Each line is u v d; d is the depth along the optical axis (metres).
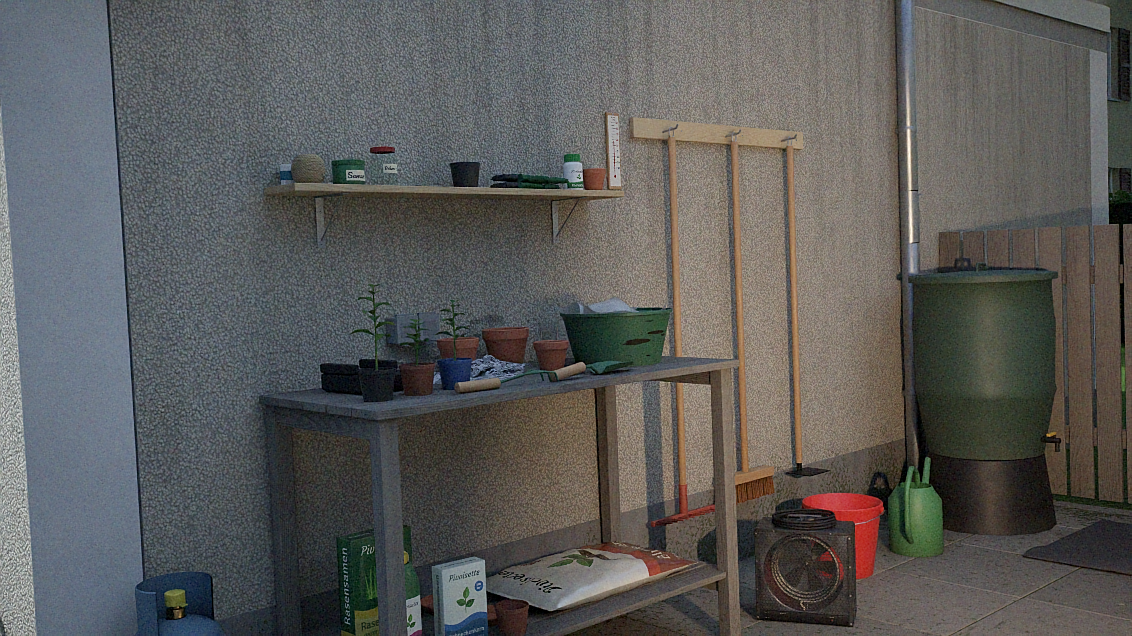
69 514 2.499
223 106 2.741
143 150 2.605
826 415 4.563
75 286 2.503
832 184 4.577
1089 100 6.340
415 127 3.136
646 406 3.811
